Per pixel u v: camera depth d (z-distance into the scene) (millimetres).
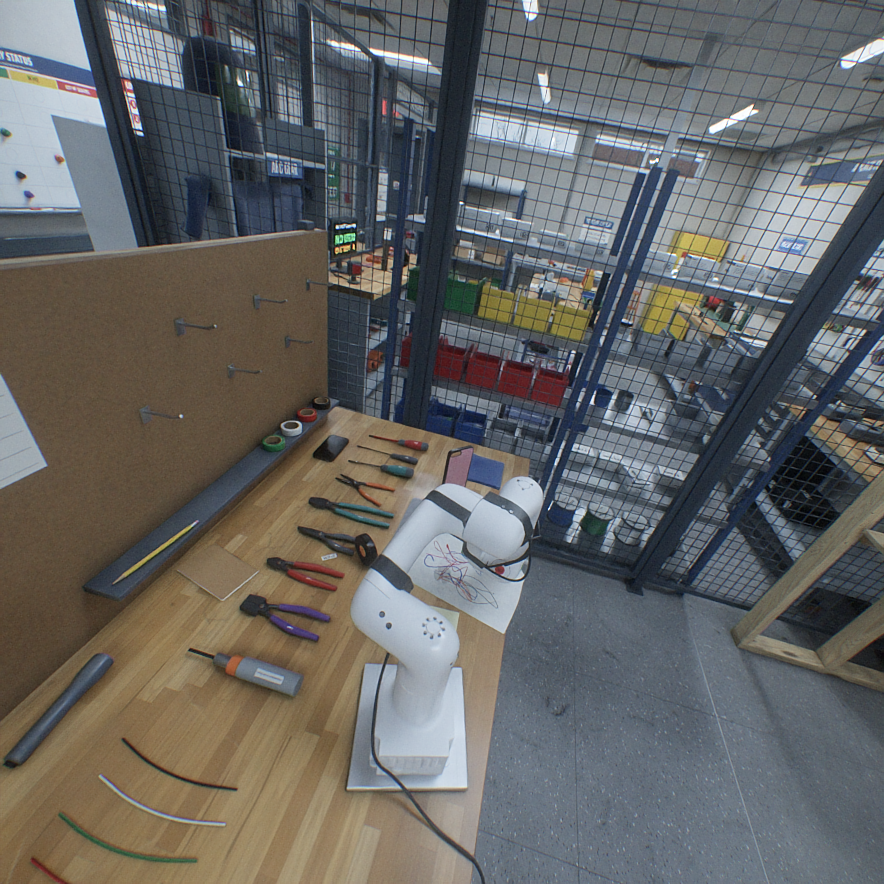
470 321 1725
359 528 1060
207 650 747
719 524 1913
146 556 750
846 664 2013
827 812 1505
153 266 655
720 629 2098
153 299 670
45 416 562
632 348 1760
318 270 1134
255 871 537
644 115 4512
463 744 682
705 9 2142
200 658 734
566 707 1641
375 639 560
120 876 516
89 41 1446
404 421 1986
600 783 1446
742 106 3561
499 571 842
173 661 723
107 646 725
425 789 628
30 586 605
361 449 1348
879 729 1807
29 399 539
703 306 4869
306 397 1263
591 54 3049
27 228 2654
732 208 5516
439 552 1035
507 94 4845
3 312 491
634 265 1485
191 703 675
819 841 1428
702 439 1867
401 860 567
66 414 587
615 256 1765
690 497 1849
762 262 4457
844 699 1895
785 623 2208
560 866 1252
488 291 1692
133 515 745
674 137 2665
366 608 564
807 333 1420
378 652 799
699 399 3917
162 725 645
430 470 1318
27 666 635
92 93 2799
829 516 2427
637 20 2396
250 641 774
